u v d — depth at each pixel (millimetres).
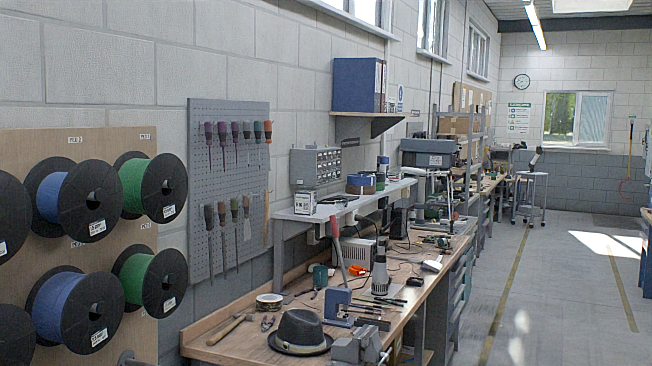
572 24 10134
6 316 1294
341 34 3500
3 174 1260
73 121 1650
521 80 11139
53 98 1579
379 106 3434
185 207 2169
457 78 7239
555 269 6842
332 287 2473
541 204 11253
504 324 5000
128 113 1852
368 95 3319
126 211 1785
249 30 2505
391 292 2901
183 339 2185
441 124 6033
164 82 2003
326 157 3037
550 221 9935
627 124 10550
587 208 10949
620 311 5440
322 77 3280
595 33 10597
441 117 6488
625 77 10485
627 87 10489
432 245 3960
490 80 9690
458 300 4261
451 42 6696
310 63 3114
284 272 3005
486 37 9744
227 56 2361
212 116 2263
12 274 1475
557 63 10888
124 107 1835
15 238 1299
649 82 10351
